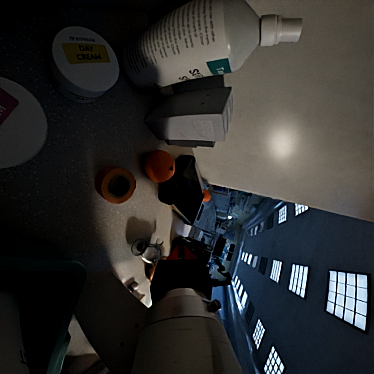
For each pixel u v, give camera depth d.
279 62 0.096
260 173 0.317
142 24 0.077
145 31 0.056
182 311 0.057
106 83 0.062
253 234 6.003
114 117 0.107
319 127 0.137
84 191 0.096
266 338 1.196
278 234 2.906
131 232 0.173
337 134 0.125
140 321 0.083
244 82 0.142
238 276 5.760
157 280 0.095
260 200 4.737
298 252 1.701
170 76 0.094
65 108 0.059
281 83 0.118
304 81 0.099
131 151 0.145
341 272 0.689
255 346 1.256
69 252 0.081
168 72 0.088
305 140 0.171
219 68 0.077
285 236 2.454
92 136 0.091
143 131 0.155
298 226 2.009
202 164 0.401
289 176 0.270
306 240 1.592
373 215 0.182
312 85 0.097
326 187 0.228
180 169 0.236
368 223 0.566
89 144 0.091
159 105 0.157
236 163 0.326
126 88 0.106
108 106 0.096
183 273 0.110
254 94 0.152
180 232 0.379
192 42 0.056
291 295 1.329
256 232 5.404
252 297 2.789
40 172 0.054
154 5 0.060
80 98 0.061
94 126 0.090
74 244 0.087
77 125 0.074
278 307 1.465
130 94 0.114
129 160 0.146
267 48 0.088
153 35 0.056
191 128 0.137
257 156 0.269
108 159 0.116
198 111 0.114
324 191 0.242
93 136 0.092
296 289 1.286
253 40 0.052
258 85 0.136
